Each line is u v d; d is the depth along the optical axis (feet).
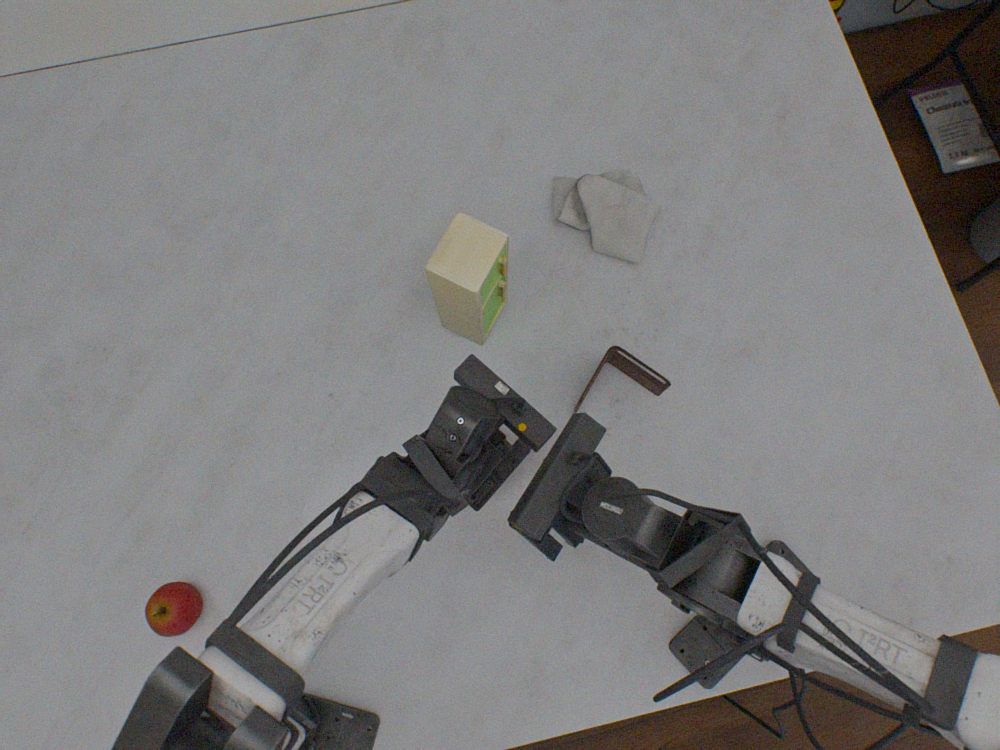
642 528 1.773
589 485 2.185
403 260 3.072
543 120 3.257
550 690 2.619
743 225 3.119
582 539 2.303
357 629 2.674
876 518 2.786
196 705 1.382
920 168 6.339
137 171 3.184
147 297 3.024
